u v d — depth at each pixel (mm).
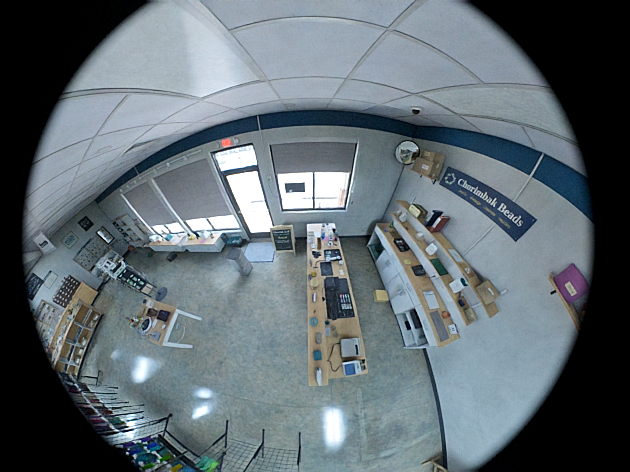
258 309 2186
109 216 2268
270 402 1080
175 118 627
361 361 961
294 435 728
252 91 650
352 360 980
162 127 656
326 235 2245
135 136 480
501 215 554
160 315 1266
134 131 404
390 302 2163
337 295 1371
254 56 271
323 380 752
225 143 1668
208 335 1729
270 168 2126
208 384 1121
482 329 617
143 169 1621
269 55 283
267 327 1947
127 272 1337
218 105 737
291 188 2524
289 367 1484
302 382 1321
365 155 1945
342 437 677
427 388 934
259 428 765
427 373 1109
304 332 1893
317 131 1683
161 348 1314
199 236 3173
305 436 719
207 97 530
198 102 545
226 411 872
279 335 1854
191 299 2214
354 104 1084
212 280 2620
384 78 432
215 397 995
